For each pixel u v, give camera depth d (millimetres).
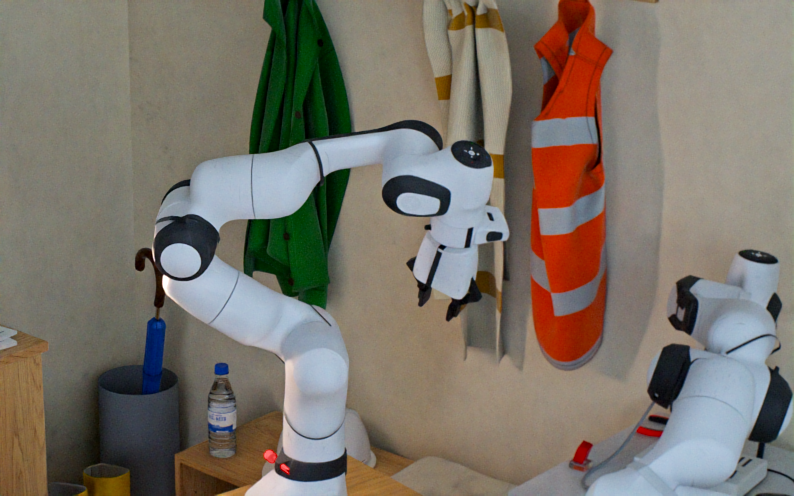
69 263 4616
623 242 3675
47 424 4679
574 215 3573
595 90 3516
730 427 2704
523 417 3961
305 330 3279
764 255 3278
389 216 4106
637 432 3579
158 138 4600
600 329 3712
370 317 4218
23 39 4365
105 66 4563
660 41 3511
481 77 3711
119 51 4585
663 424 3611
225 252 4518
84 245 4639
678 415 2736
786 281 3434
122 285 4760
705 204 3521
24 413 4032
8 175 4420
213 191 3135
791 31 3314
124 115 4641
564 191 3548
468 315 3967
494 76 3697
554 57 3554
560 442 3904
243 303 3248
